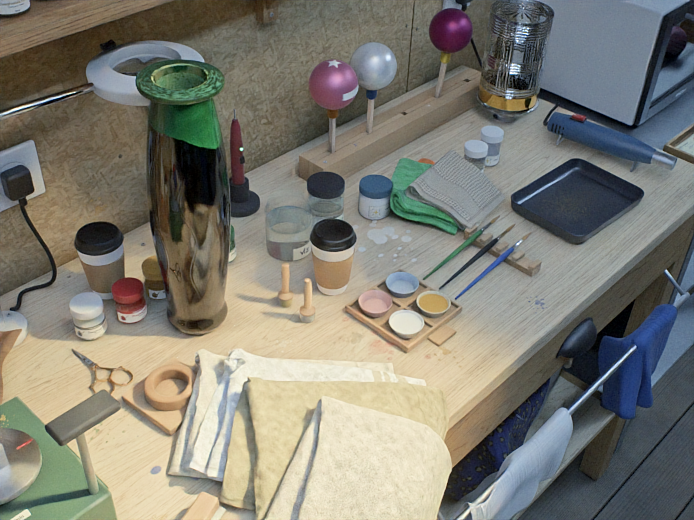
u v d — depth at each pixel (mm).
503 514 1295
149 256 1318
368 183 1390
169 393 1090
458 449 1199
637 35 1659
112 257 1185
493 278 1305
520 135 1633
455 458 1207
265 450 976
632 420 2217
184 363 1147
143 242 1342
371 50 1406
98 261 1179
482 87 1622
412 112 1595
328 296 1260
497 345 1194
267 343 1181
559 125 1592
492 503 1235
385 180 1398
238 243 1350
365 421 999
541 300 1269
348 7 1501
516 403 1294
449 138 1616
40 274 1276
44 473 930
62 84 1152
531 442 1312
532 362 1259
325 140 1595
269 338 1189
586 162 1526
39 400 1089
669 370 2359
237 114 1423
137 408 1073
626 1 1646
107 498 914
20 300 1222
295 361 1136
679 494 2044
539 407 1704
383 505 948
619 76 1726
